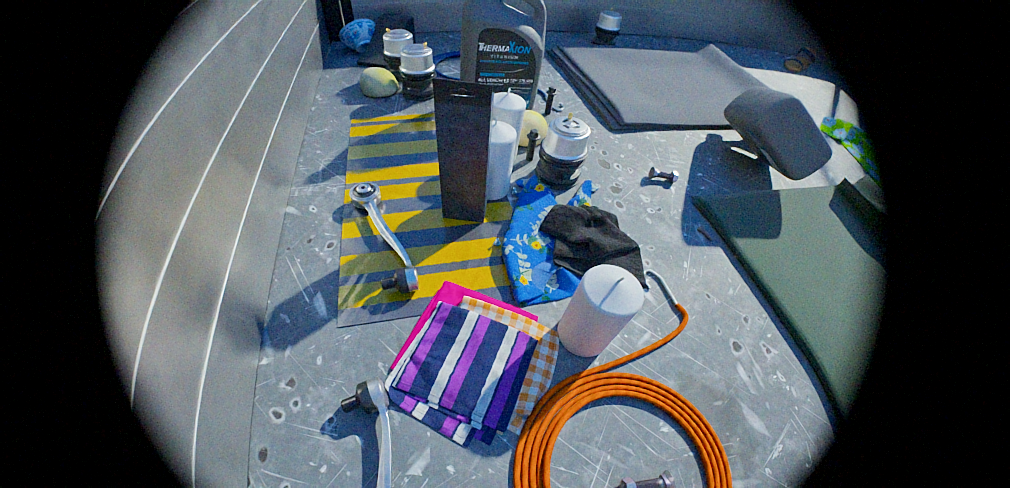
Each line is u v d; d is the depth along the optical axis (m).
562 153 0.598
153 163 0.262
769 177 0.741
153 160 0.262
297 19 0.708
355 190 0.574
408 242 0.551
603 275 0.372
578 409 0.396
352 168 0.660
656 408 0.409
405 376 0.408
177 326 0.273
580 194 0.629
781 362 0.453
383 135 0.735
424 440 0.374
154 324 0.242
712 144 0.807
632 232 0.598
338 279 0.501
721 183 0.709
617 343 0.463
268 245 0.491
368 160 0.678
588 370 0.430
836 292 0.528
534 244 0.559
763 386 0.429
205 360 0.305
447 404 0.393
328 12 1.003
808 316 0.489
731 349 0.464
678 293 0.521
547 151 0.611
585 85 0.922
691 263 0.561
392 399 0.392
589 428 0.392
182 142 0.307
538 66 0.715
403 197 0.616
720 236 0.606
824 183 0.753
